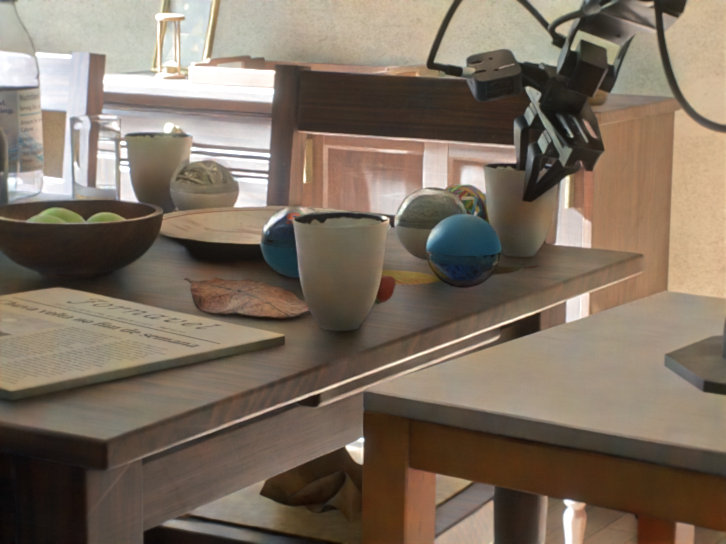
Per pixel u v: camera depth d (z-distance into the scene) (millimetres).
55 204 1911
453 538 2085
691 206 3513
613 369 1415
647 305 1662
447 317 1652
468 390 1344
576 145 1820
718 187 3481
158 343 1496
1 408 1320
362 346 1532
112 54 4150
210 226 2086
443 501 2157
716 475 1204
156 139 2185
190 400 1349
